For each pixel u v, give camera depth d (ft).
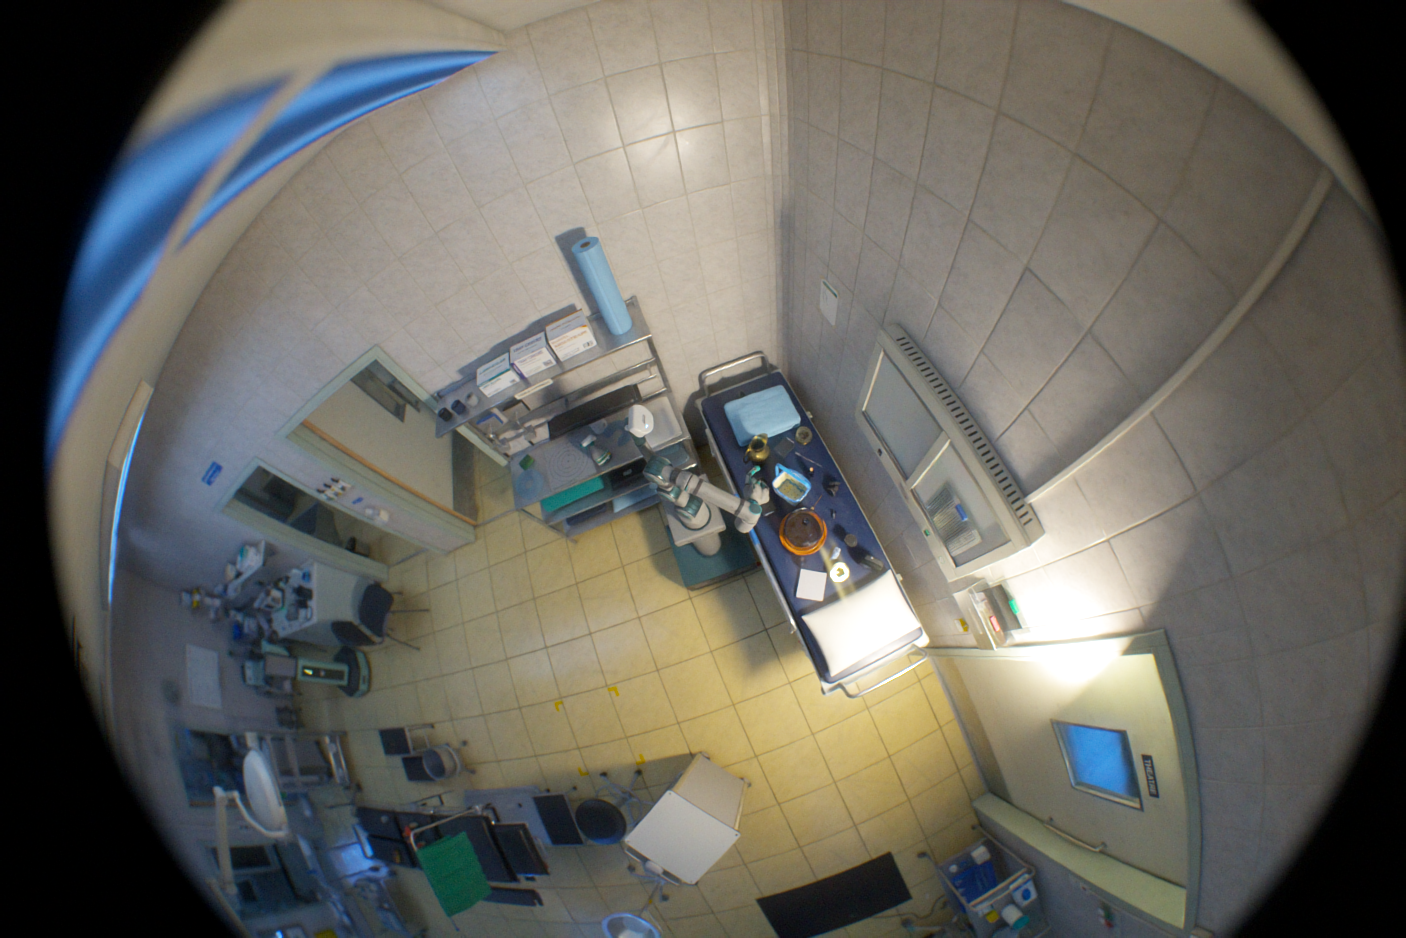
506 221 3.856
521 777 6.981
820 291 5.611
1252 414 0.767
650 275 5.605
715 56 2.945
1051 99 1.112
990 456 3.271
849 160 3.342
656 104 3.323
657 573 9.277
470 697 7.976
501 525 10.211
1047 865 2.754
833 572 6.230
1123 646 1.974
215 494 3.335
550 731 7.597
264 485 9.599
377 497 6.596
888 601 5.761
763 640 8.361
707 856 4.152
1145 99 0.572
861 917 4.667
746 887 5.498
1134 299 1.372
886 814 6.106
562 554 9.684
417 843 3.831
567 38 2.200
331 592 7.228
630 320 5.600
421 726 7.067
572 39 2.233
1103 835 2.099
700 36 2.658
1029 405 2.665
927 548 5.459
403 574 9.722
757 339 7.878
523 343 5.266
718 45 2.816
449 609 9.148
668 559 9.411
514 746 7.382
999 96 1.424
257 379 2.968
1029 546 2.851
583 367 6.661
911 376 3.856
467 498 10.209
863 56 2.156
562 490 7.392
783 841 6.078
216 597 4.924
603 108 3.139
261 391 3.149
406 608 9.196
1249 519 0.848
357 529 10.658
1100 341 1.759
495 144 2.942
